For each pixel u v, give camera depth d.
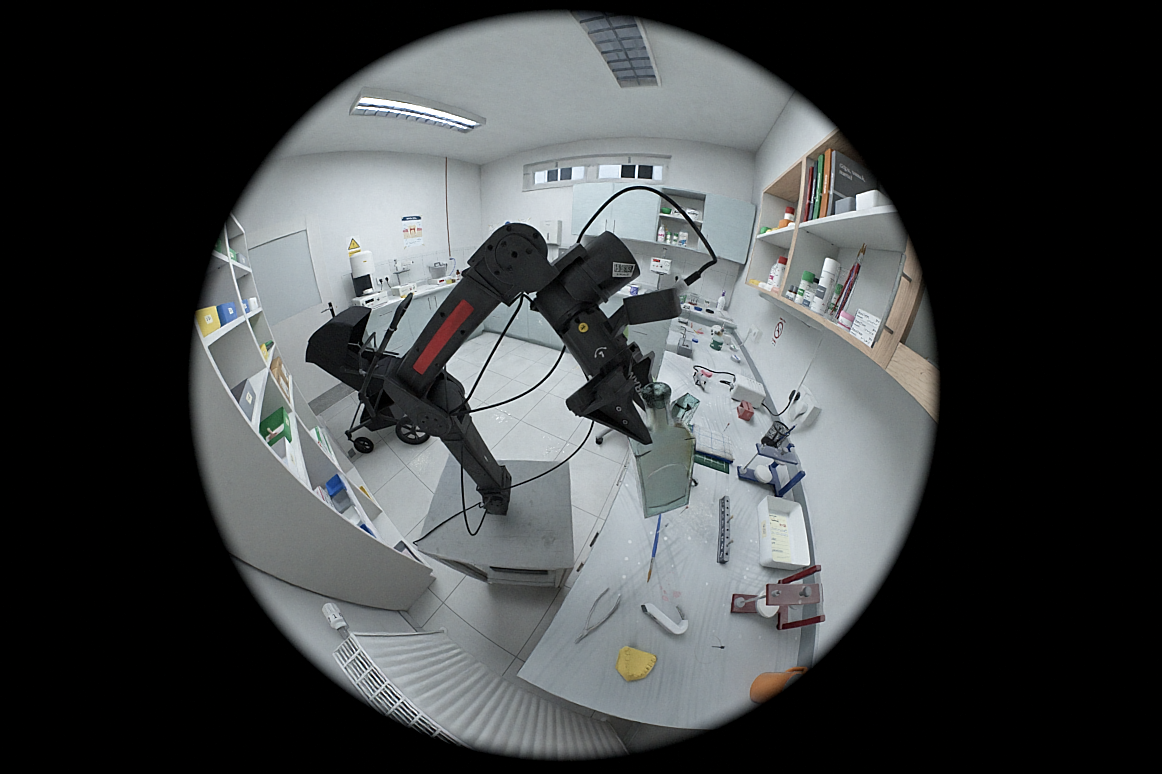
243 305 0.241
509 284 0.204
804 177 0.288
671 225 1.913
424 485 1.253
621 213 1.866
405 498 1.146
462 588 0.783
